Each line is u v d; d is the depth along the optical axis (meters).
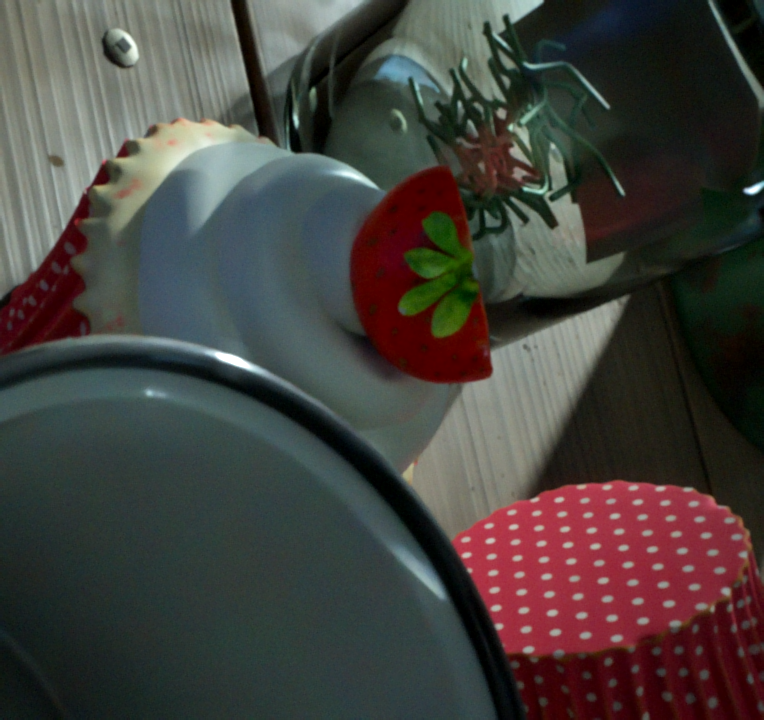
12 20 0.220
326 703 0.151
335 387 0.166
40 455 0.131
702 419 0.357
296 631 0.150
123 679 0.175
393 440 0.177
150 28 0.243
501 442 0.287
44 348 0.105
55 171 0.218
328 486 0.131
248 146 0.184
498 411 0.290
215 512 0.142
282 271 0.165
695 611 0.193
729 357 0.356
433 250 0.156
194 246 0.168
